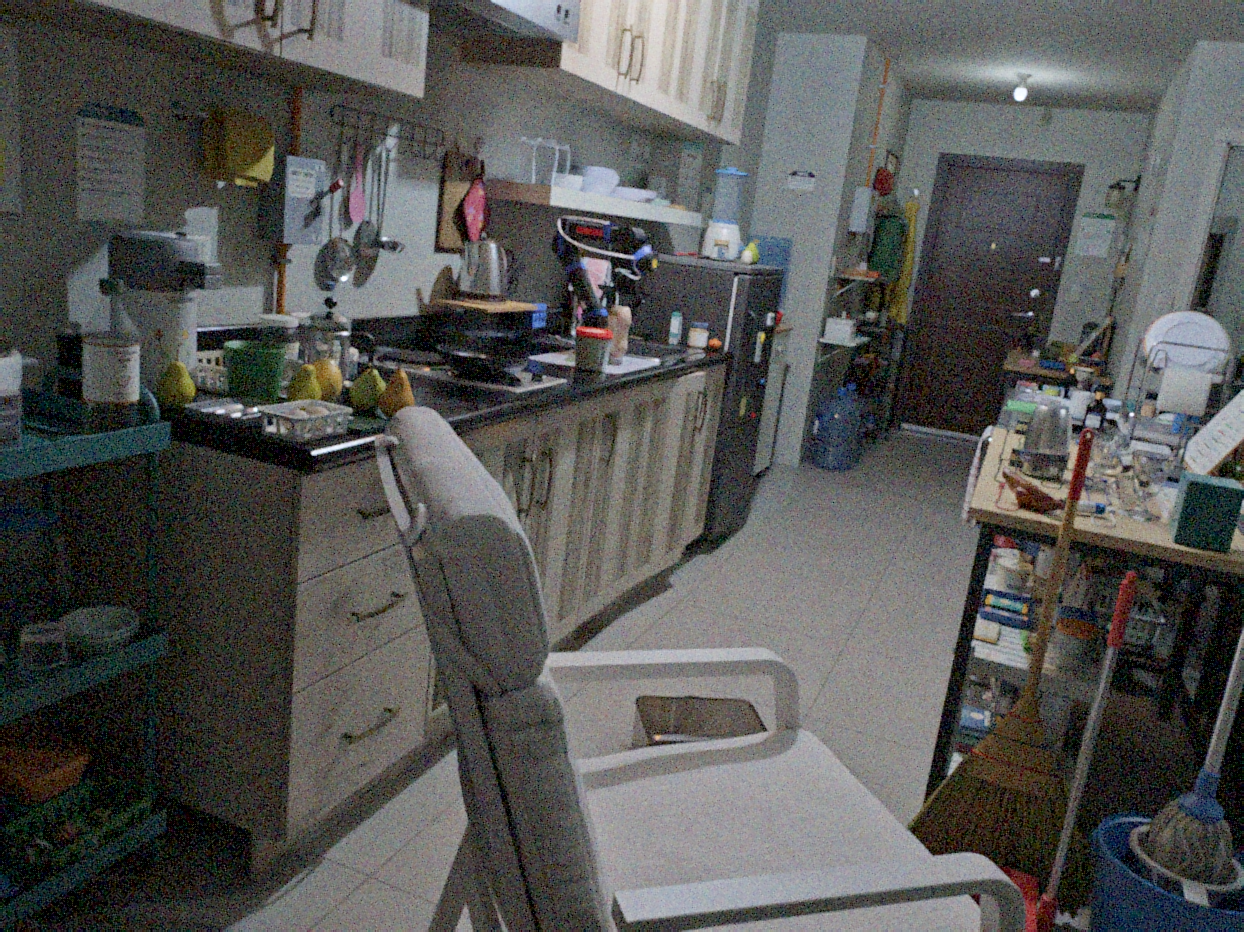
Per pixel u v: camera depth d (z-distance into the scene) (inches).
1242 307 249.59
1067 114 274.50
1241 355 241.52
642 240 121.66
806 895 44.45
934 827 82.98
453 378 97.24
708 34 146.03
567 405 102.03
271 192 86.83
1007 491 88.81
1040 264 283.53
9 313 68.37
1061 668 90.88
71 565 75.63
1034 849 80.37
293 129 88.82
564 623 112.95
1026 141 279.55
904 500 215.83
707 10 143.78
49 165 68.94
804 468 235.40
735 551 166.16
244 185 83.55
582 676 65.05
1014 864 81.14
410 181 107.34
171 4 60.79
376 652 78.03
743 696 113.52
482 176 119.16
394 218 106.03
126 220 75.49
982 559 83.14
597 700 108.35
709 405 149.18
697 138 165.35
